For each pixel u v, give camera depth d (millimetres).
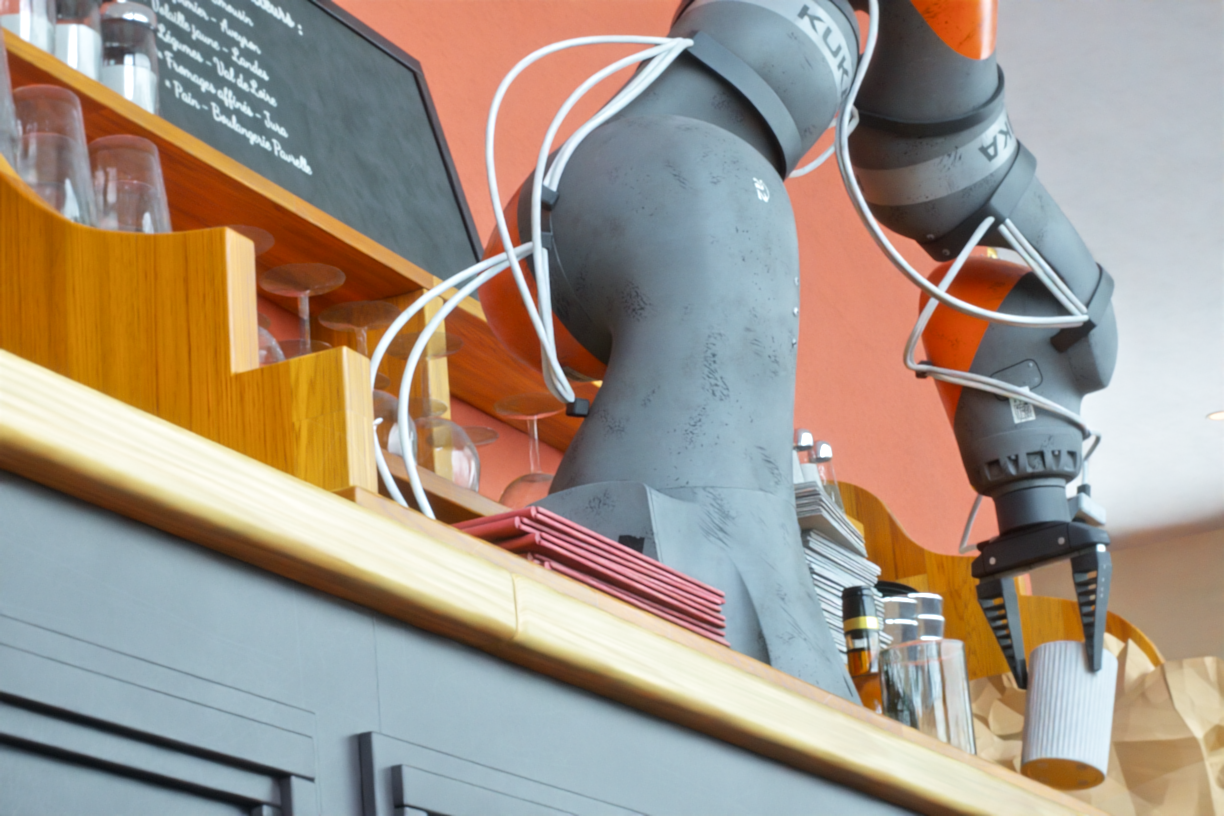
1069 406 2473
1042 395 2458
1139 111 6794
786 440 1992
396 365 2816
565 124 3552
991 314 2346
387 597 1303
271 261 2730
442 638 1372
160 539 1176
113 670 1113
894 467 4373
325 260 2739
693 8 2188
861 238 4459
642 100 2135
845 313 4320
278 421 1379
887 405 4403
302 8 2971
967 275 2492
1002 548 2483
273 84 2809
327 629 1279
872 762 1781
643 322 1960
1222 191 7304
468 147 3297
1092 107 6753
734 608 1903
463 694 1378
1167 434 9200
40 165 2480
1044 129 6853
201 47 2695
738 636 1897
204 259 1422
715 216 1969
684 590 1687
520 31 3491
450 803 1315
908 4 2302
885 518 3777
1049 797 2167
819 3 2184
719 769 1627
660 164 1985
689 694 1557
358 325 2847
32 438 1074
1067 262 2434
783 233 2002
